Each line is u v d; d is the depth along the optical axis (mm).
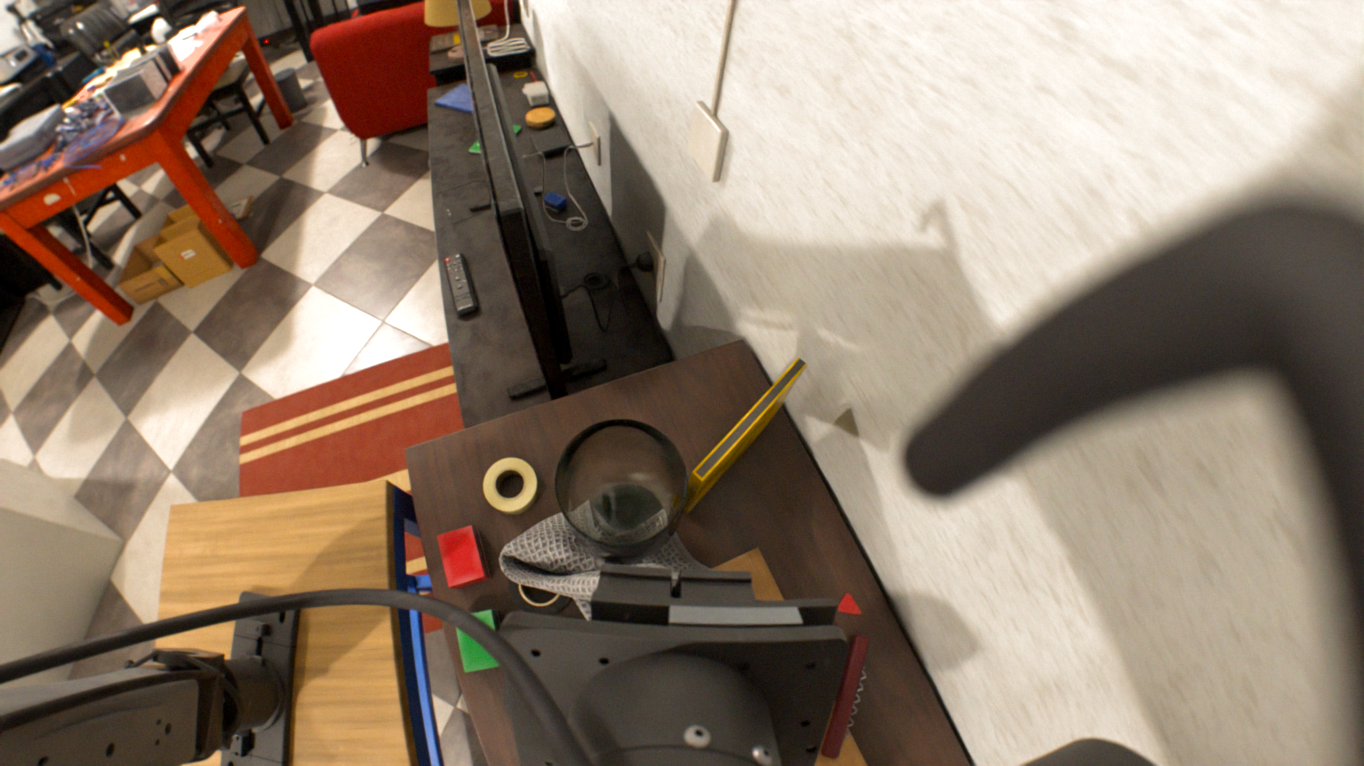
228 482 1022
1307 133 75
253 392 1187
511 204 383
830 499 463
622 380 508
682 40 472
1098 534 197
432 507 406
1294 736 87
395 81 1575
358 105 1573
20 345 1021
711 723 91
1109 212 158
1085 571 207
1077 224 175
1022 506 248
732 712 97
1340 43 56
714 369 529
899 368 331
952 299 265
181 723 145
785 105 354
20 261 1045
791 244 417
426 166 1845
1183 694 143
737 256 527
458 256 928
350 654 308
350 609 329
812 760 121
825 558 429
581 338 879
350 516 374
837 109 301
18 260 1035
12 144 633
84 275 976
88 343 1120
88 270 998
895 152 268
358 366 1301
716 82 428
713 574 151
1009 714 279
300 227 1583
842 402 417
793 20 303
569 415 478
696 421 493
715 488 456
